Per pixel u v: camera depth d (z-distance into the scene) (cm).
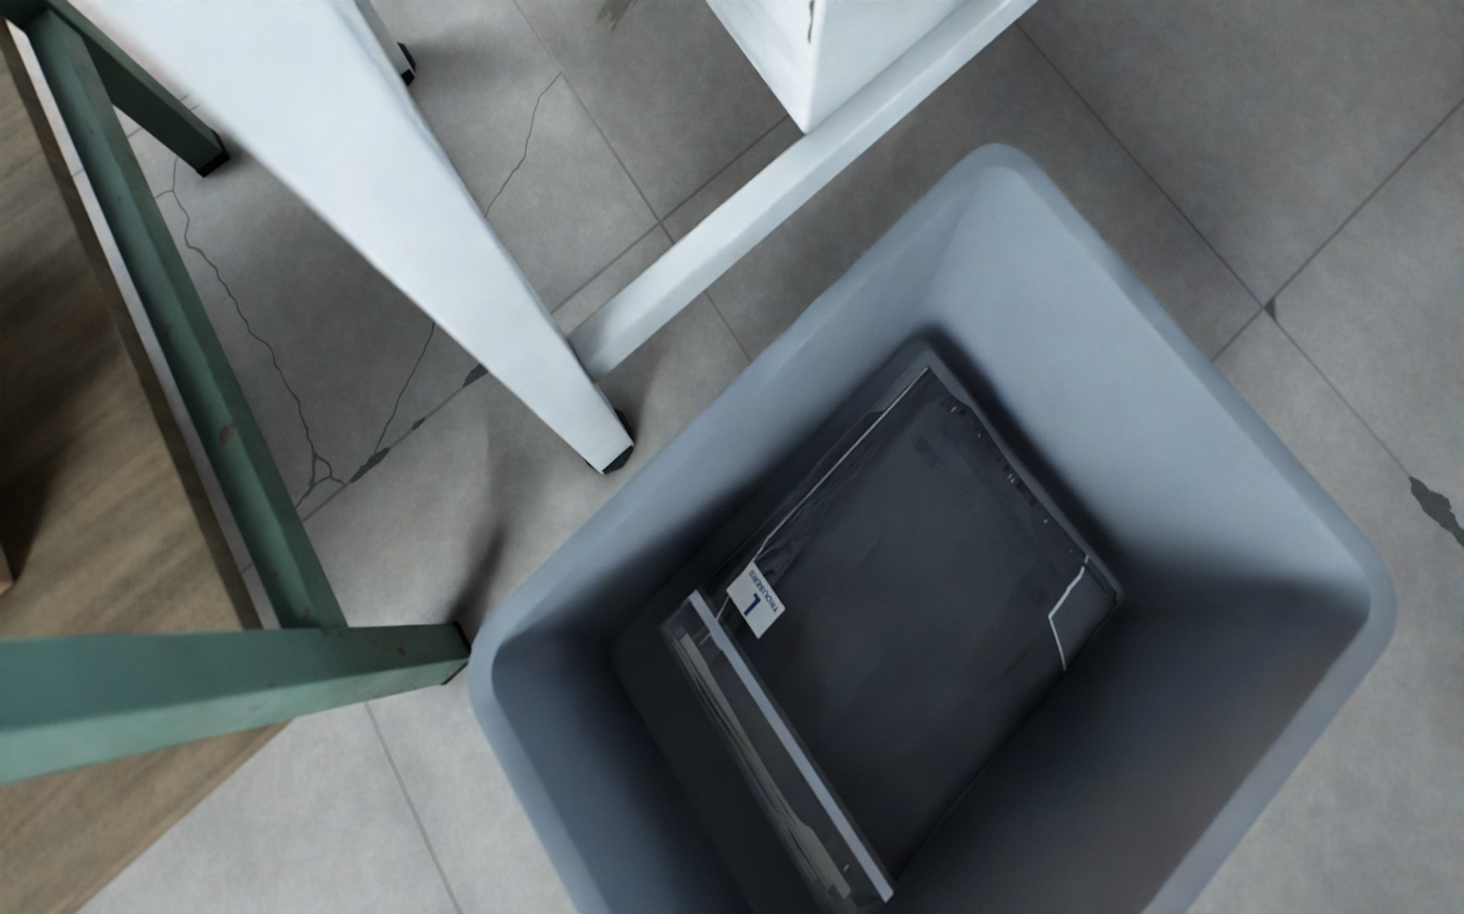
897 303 55.5
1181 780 41.3
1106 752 48.7
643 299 49.6
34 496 45.1
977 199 50.1
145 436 45.9
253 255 73.6
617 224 73.5
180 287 51.7
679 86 77.4
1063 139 74.7
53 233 49.7
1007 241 51.3
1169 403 46.1
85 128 54.1
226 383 50.2
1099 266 45.1
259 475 47.5
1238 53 76.7
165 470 45.3
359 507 66.9
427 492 67.1
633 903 39.7
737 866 58.5
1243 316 69.4
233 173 76.1
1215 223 71.9
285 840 60.1
